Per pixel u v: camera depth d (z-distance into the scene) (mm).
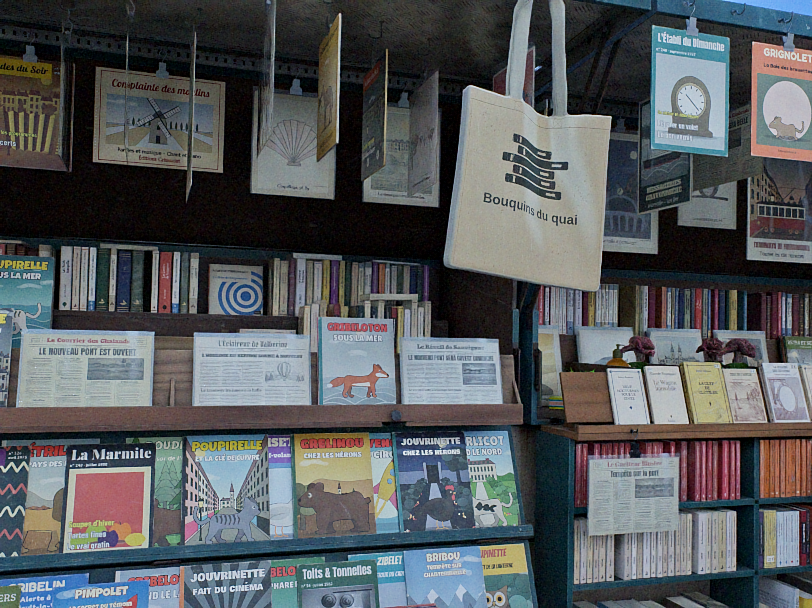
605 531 2175
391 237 2887
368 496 2121
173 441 2037
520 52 1673
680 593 2534
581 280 1698
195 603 1893
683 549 2336
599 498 2172
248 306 2721
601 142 1699
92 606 1832
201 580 1917
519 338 2478
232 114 2338
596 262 1706
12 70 1997
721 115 1832
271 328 2613
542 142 1725
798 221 2760
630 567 2279
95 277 2477
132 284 2511
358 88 2328
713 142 1823
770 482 2440
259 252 2790
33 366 1868
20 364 1874
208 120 2143
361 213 2761
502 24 2001
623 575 2275
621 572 2285
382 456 2188
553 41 1702
